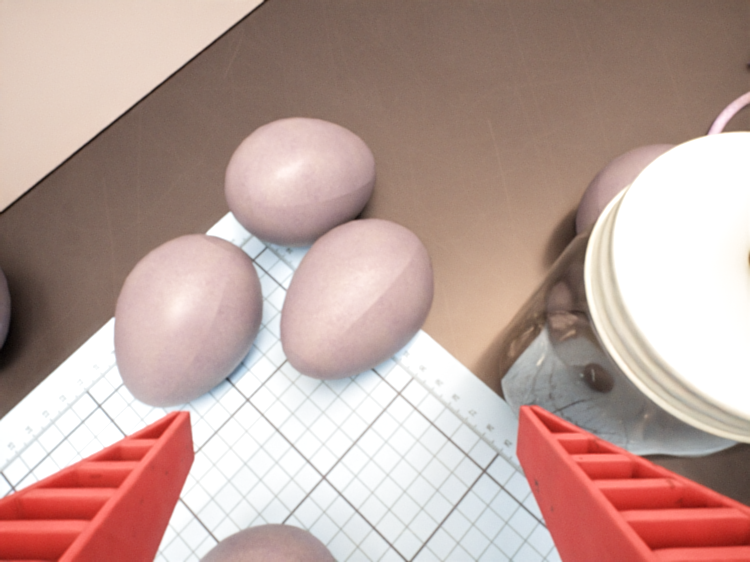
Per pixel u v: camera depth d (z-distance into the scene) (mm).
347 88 306
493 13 321
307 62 314
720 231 119
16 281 273
